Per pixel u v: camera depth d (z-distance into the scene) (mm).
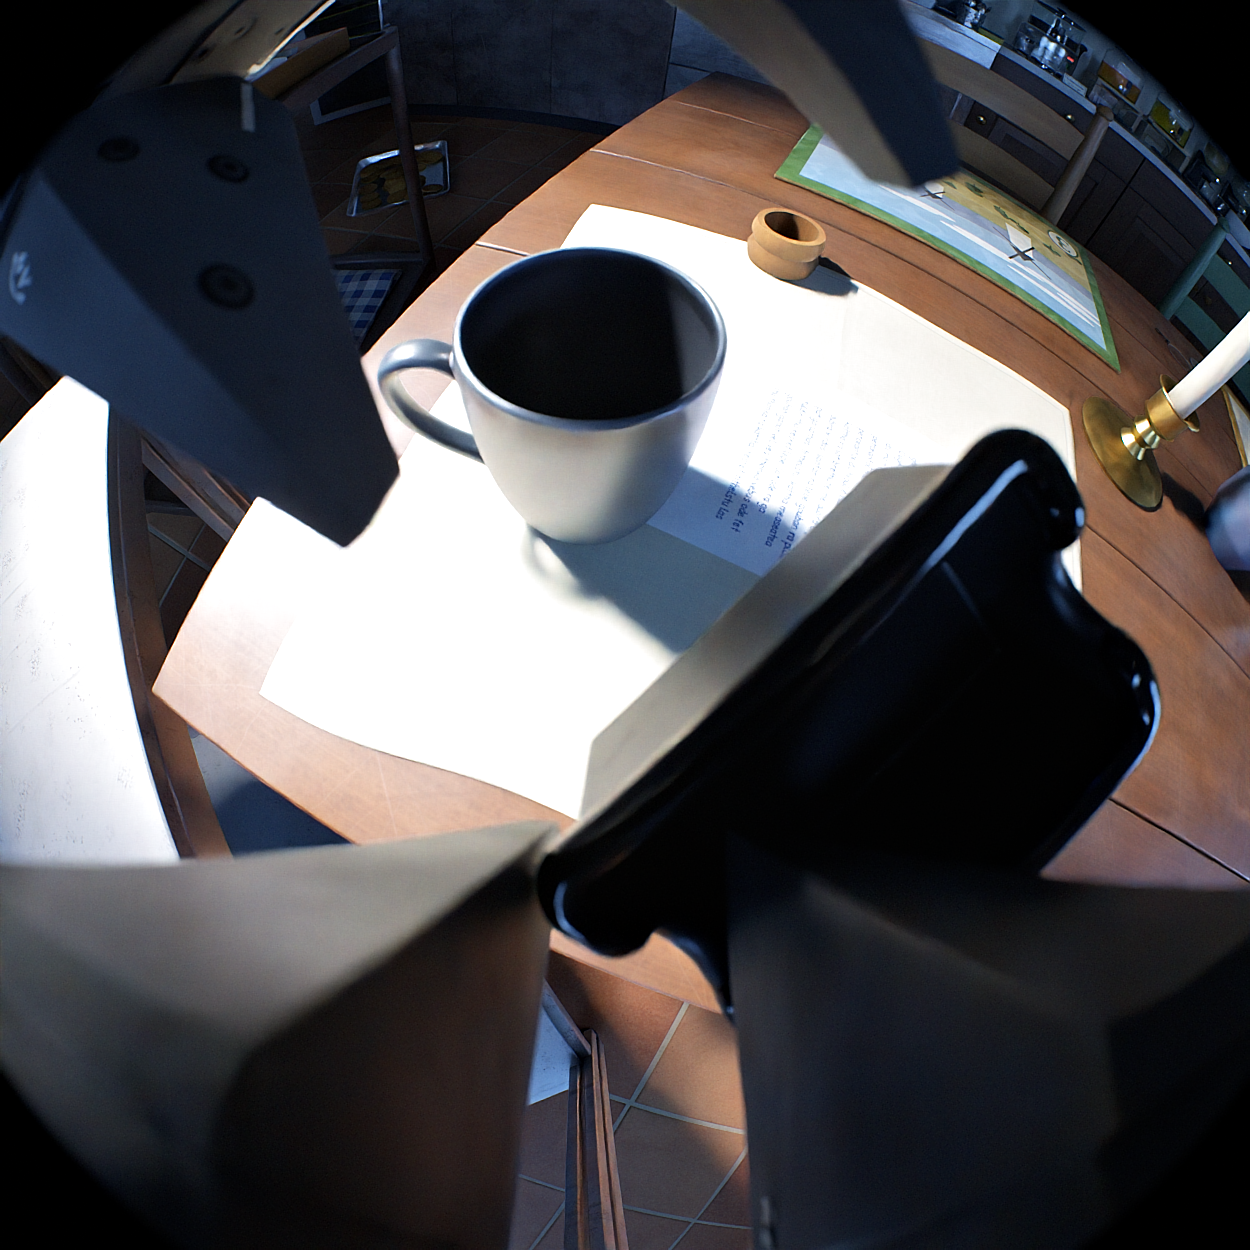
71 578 220
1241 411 388
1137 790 242
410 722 227
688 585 253
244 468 50
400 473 63
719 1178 747
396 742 224
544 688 236
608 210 327
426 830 217
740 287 311
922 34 711
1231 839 237
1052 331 345
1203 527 310
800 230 309
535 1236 675
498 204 1365
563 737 231
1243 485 251
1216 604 289
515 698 234
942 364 310
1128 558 288
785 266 305
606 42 1099
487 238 312
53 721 198
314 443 52
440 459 261
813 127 400
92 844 185
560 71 1246
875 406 292
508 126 1538
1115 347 359
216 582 237
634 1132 775
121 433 272
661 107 393
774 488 270
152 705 229
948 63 403
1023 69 652
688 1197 730
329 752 221
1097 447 304
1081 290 373
